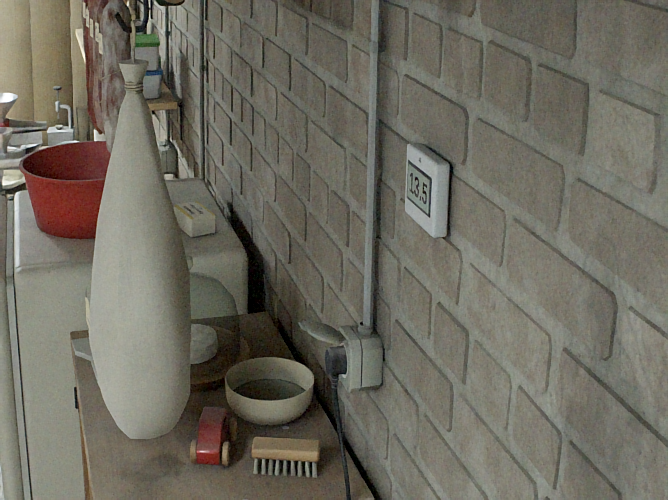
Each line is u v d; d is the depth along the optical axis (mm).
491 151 1132
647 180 839
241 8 2337
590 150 933
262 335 2058
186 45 3146
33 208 2251
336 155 1692
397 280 1446
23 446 2134
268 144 2159
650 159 833
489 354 1171
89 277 2077
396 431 1495
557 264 1001
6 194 3989
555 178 995
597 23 898
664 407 831
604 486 931
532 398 1074
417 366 1387
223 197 2681
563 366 996
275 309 2182
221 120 2643
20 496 2151
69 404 2131
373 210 1486
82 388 1826
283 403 1683
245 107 2359
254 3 2210
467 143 1198
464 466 1257
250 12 2248
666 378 827
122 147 1417
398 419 1475
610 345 914
